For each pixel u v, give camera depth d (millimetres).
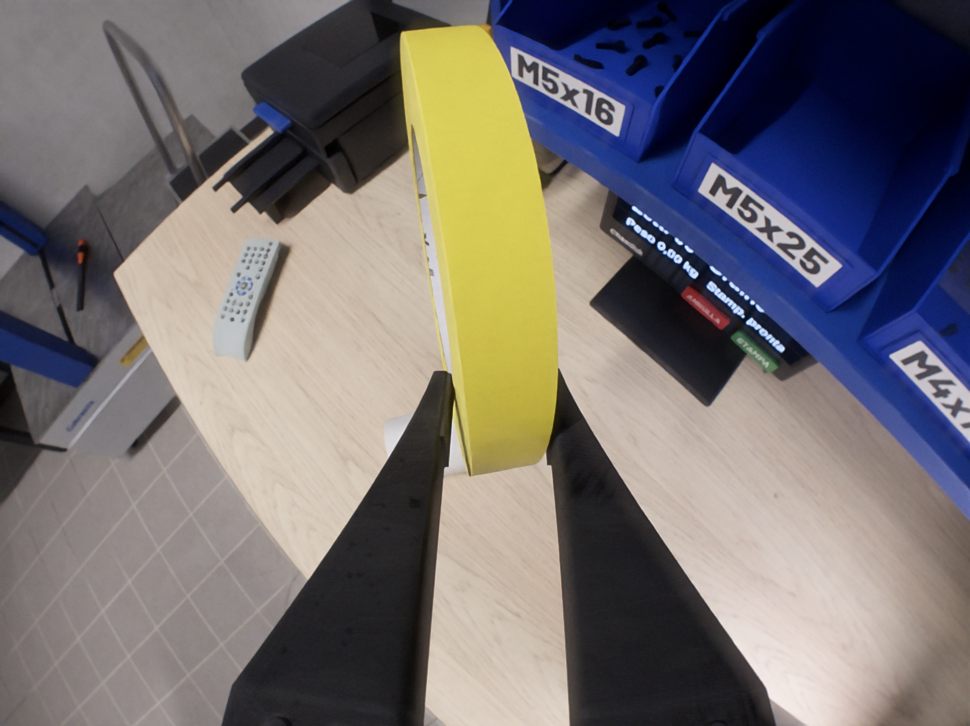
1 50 881
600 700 55
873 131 244
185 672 1195
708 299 428
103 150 1395
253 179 565
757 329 394
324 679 59
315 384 515
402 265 553
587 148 257
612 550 76
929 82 194
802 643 365
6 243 1276
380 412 497
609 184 264
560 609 413
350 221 584
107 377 1147
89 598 1298
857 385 203
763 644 372
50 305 1193
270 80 494
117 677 1193
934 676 319
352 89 470
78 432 1162
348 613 69
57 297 1200
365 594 72
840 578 380
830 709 333
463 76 75
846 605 369
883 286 208
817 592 380
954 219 160
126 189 1312
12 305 1227
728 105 210
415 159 145
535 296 77
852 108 252
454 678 400
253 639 1226
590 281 522
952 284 201
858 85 238
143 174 1322
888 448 416
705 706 51
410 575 75
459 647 410
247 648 1216
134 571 1323
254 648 1215
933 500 386
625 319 491
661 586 69
